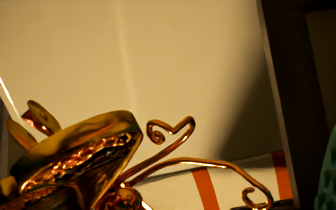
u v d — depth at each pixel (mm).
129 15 386
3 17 377
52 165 81
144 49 403
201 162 106
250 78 428
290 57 364
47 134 117
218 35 402
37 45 392
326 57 423
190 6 386
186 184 486
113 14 384
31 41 390
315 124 357
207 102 438
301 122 358
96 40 395
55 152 78
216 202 503
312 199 350
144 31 394
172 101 434
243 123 454
